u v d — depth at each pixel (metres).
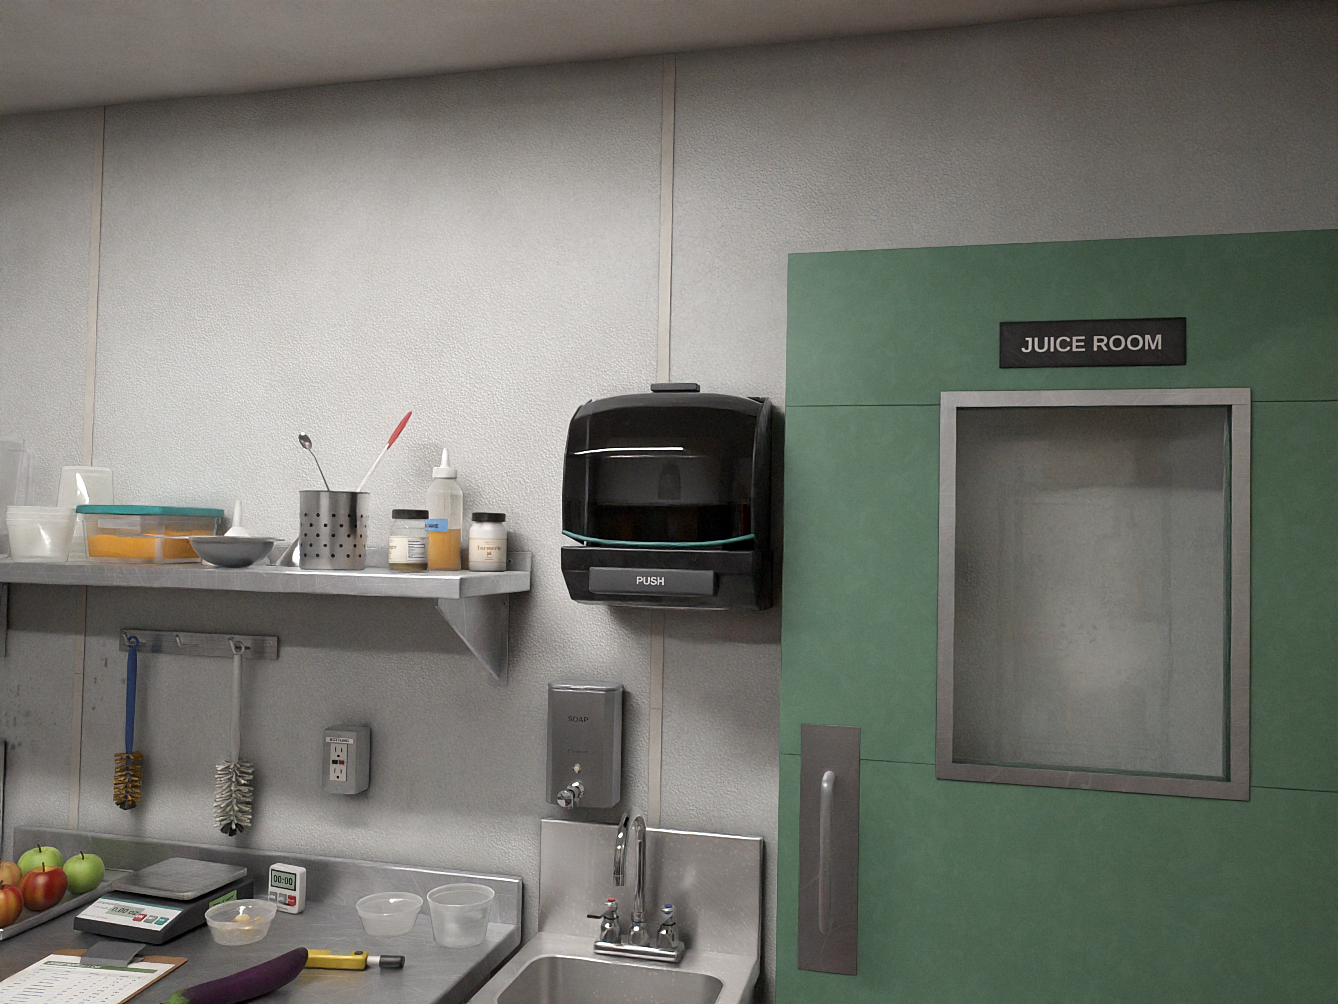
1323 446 1.512
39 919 1.852
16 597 2.228
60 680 2.194
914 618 1.640
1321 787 1.497
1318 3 1.670
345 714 2.034
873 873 1.641
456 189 2.017
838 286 1.686
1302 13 1.675
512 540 1.964
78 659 2.182
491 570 1.875
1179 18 1.718
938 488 1.638
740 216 1.882
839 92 1.847
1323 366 1.515
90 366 2.200
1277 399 1.528
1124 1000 1.549
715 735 1.860
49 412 2.224
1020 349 1.614
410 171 2.042
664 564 1.659
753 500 1.630
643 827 1.801
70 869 1.999
